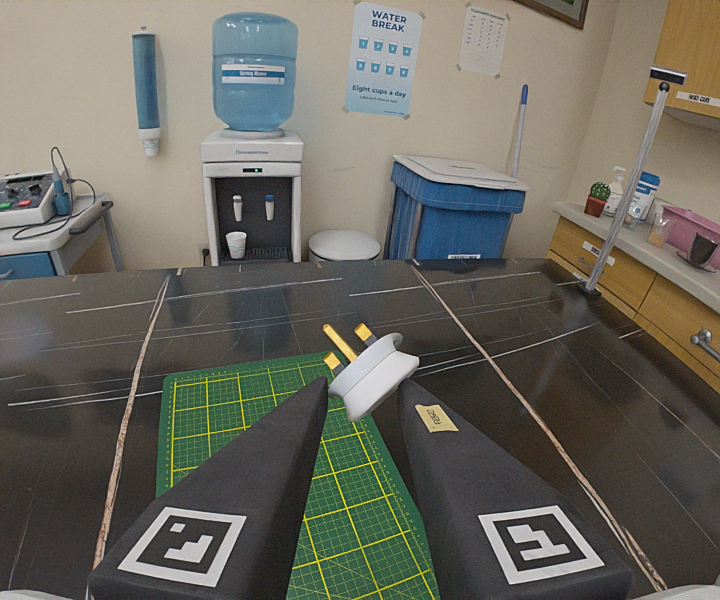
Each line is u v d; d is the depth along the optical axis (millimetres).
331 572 311
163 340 572
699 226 900
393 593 299
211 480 73
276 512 66
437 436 103
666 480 427
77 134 1024
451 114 1432
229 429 443
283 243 1253
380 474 419
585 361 667
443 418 117
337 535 346
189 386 494
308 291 768
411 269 920
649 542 345
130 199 1229
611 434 504
